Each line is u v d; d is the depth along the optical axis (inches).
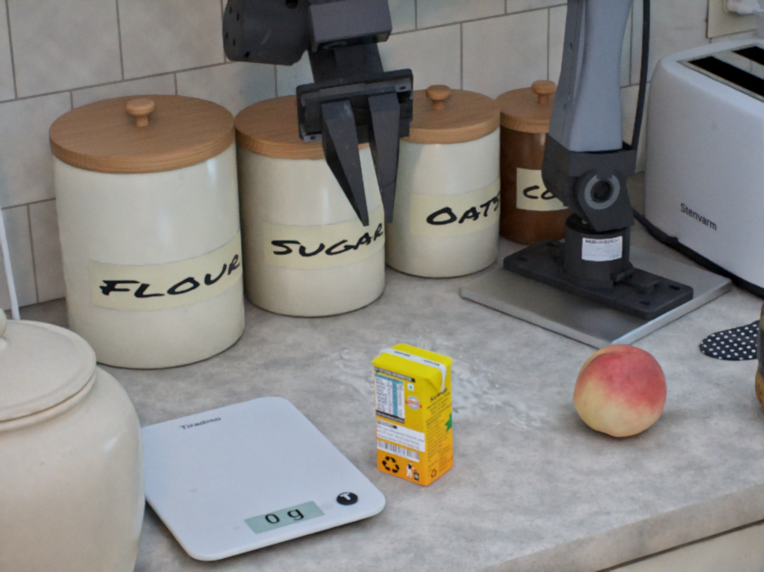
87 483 52.60
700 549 63.86
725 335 72.90
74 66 73.96
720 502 62.74
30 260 76.09
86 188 68.98
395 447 63.62
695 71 77.82
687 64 78.53
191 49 75.93
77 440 52.72
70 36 73.44
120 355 71.36
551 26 83.25
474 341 73.11
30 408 51.94
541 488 63.25
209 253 70.58
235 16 66.82
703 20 86.86
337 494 61.80
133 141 69.38
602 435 66.35
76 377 53.38
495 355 72.01
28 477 51.67
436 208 76.93
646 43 71.45
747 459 64.67
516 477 63.92
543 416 67.67
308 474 62.98
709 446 65.51
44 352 53.76
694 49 80.28
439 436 63.38
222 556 58.89
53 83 73.82
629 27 85.14
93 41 73.94
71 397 53.03
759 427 66.63
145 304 70.30
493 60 82.53
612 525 61.11
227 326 72.47
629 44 85.48
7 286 71.06
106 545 53.84
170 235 69.42
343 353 72.43
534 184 79.85
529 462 64.79
